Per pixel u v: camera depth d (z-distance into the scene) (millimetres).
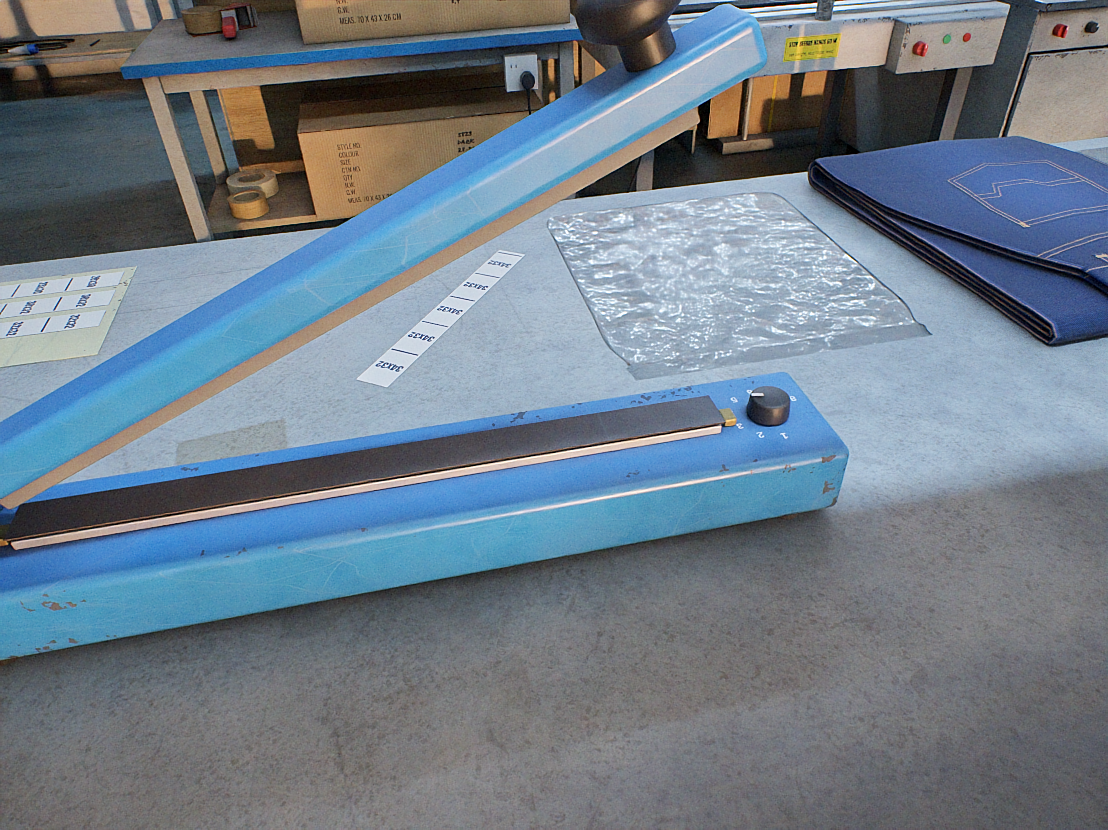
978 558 465
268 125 2857
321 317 370
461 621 441
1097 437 547
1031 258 704
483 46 2032
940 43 2122
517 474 455
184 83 1974
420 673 415
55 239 2803
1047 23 2163
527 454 455
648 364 636
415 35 2045
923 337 655
